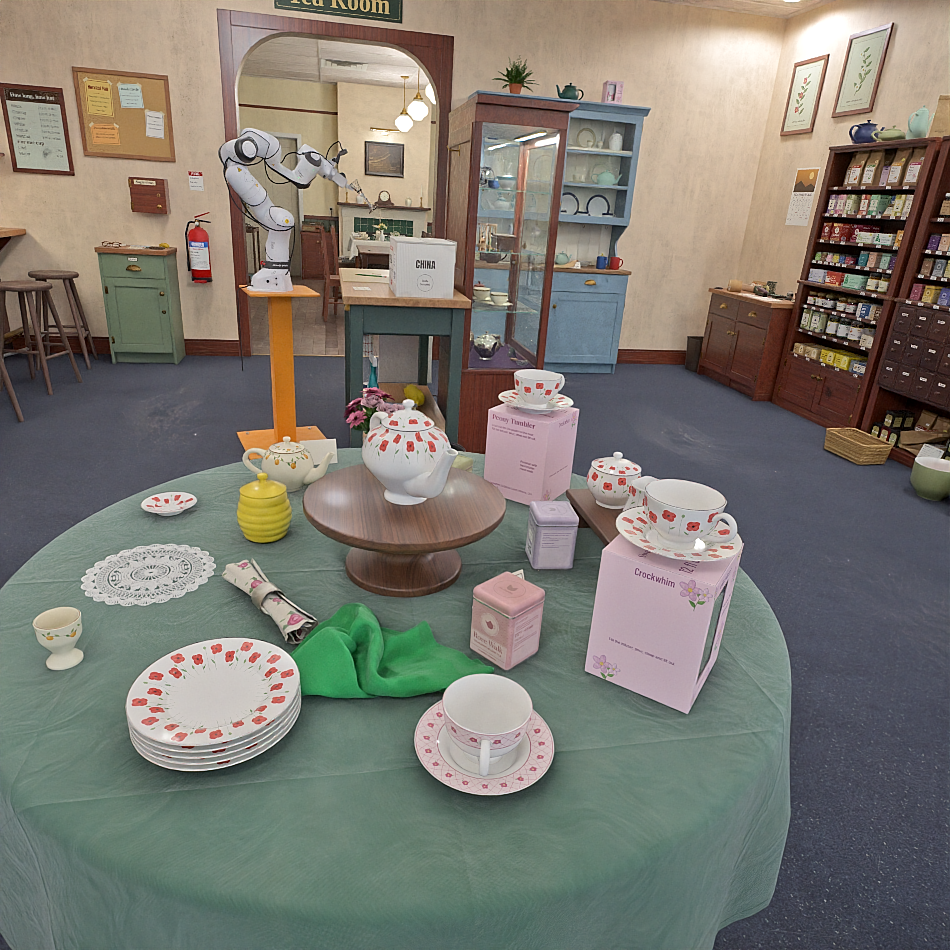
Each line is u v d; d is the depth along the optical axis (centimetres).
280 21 483.3
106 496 299.5
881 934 135.0
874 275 429.5
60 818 60.7
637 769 70.3
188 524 114.8
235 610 92.3
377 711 75.8
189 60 482.8
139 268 493.8
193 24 475.4
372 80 974.8
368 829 61.6
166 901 55.8
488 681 72.6
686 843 63.6
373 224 1086.1
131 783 64.7
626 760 71.3
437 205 549.9
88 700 74.6
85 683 77.1
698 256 609.8
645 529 81.8
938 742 187.1
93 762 66.8
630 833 63.0
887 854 152.4
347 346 403.7
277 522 108.7
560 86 535.6
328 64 868.1
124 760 67.2
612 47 532.3
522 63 524.3
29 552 251.1
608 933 61.8
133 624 87.9
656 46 538.1
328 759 69.0
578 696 80.3
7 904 70.0
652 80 547.0
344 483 104.5
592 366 586.7
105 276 492.2
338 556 107.8
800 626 236.9
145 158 498.4
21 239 504.1
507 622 81.1
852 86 481.3
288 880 56.6
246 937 55.2
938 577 277.1
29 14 456.2
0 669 78.4
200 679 73.4
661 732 75.5
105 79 476.8
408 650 84.6
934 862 151.3
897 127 445.1
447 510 97.7
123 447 355.7
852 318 449.2
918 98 429.0
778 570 274.2
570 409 132.8
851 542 302.9
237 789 64.8
